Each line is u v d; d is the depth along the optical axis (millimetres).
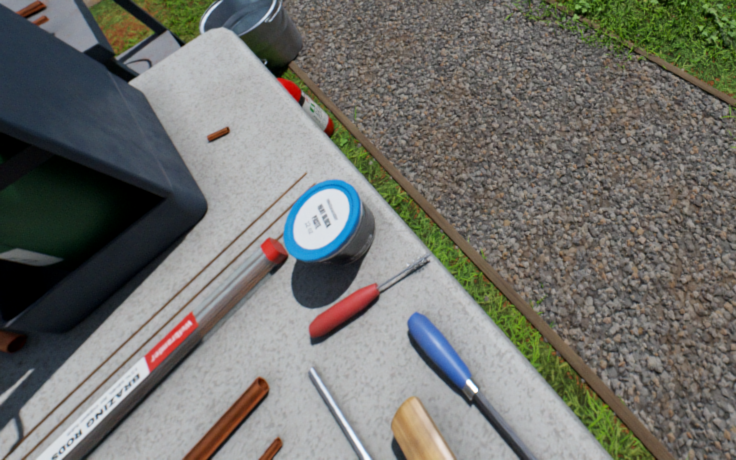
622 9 1750
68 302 551
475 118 1524
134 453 485
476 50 1707
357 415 479
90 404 519
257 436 480
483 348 501
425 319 510
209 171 690
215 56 847
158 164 618
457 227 1299
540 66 1629
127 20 2087
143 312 573
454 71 1663
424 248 583
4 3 941
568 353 1070
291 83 1378
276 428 482
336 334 528
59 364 549
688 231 1216
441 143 1473
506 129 1483
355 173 659
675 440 963
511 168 1394
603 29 1690
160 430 495
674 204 1265
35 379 542
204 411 500
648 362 1045
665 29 1661
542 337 1103
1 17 603
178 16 2050
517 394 472
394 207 1357
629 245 1212
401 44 1773
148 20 1558
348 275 568
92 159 504
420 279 554
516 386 476
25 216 499
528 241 1251
